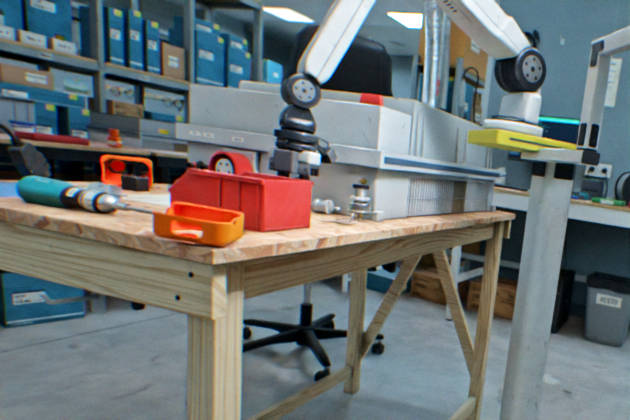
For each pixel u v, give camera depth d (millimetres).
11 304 2045
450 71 3863
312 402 1798
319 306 2903
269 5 7485
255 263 664
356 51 1702
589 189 2985
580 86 3231
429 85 3567
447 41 3525
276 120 991
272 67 8442
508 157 3276
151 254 573
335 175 975
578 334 3075
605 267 3358
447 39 3525
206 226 537
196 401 619
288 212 720
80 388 1676
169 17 8159
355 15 806
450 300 1773
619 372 2529
